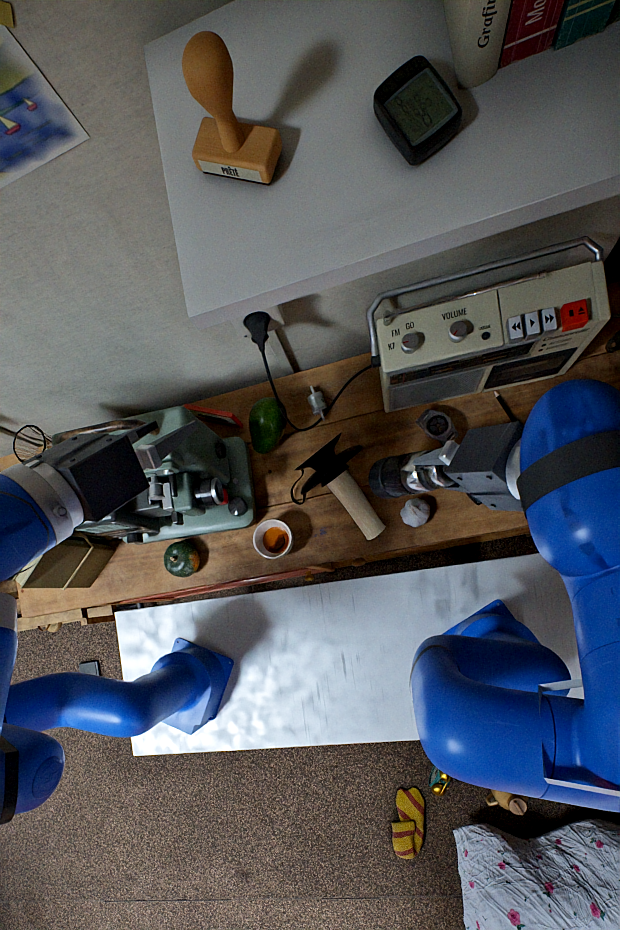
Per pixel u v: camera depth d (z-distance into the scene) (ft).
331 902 5.331
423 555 4.999
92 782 6.024
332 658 2.760
